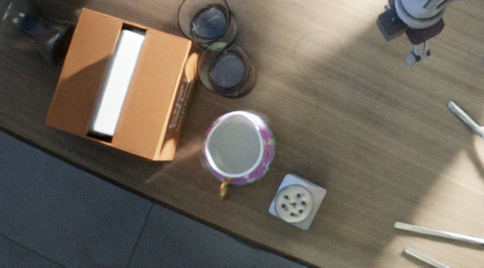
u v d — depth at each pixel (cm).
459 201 87.4
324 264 85.0
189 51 80.3
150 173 85.3
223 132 85.9
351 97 88.7
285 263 156.9
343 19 90.2
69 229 154.4
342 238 85.7
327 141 87.5
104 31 78.9
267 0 89.9
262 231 85.1
